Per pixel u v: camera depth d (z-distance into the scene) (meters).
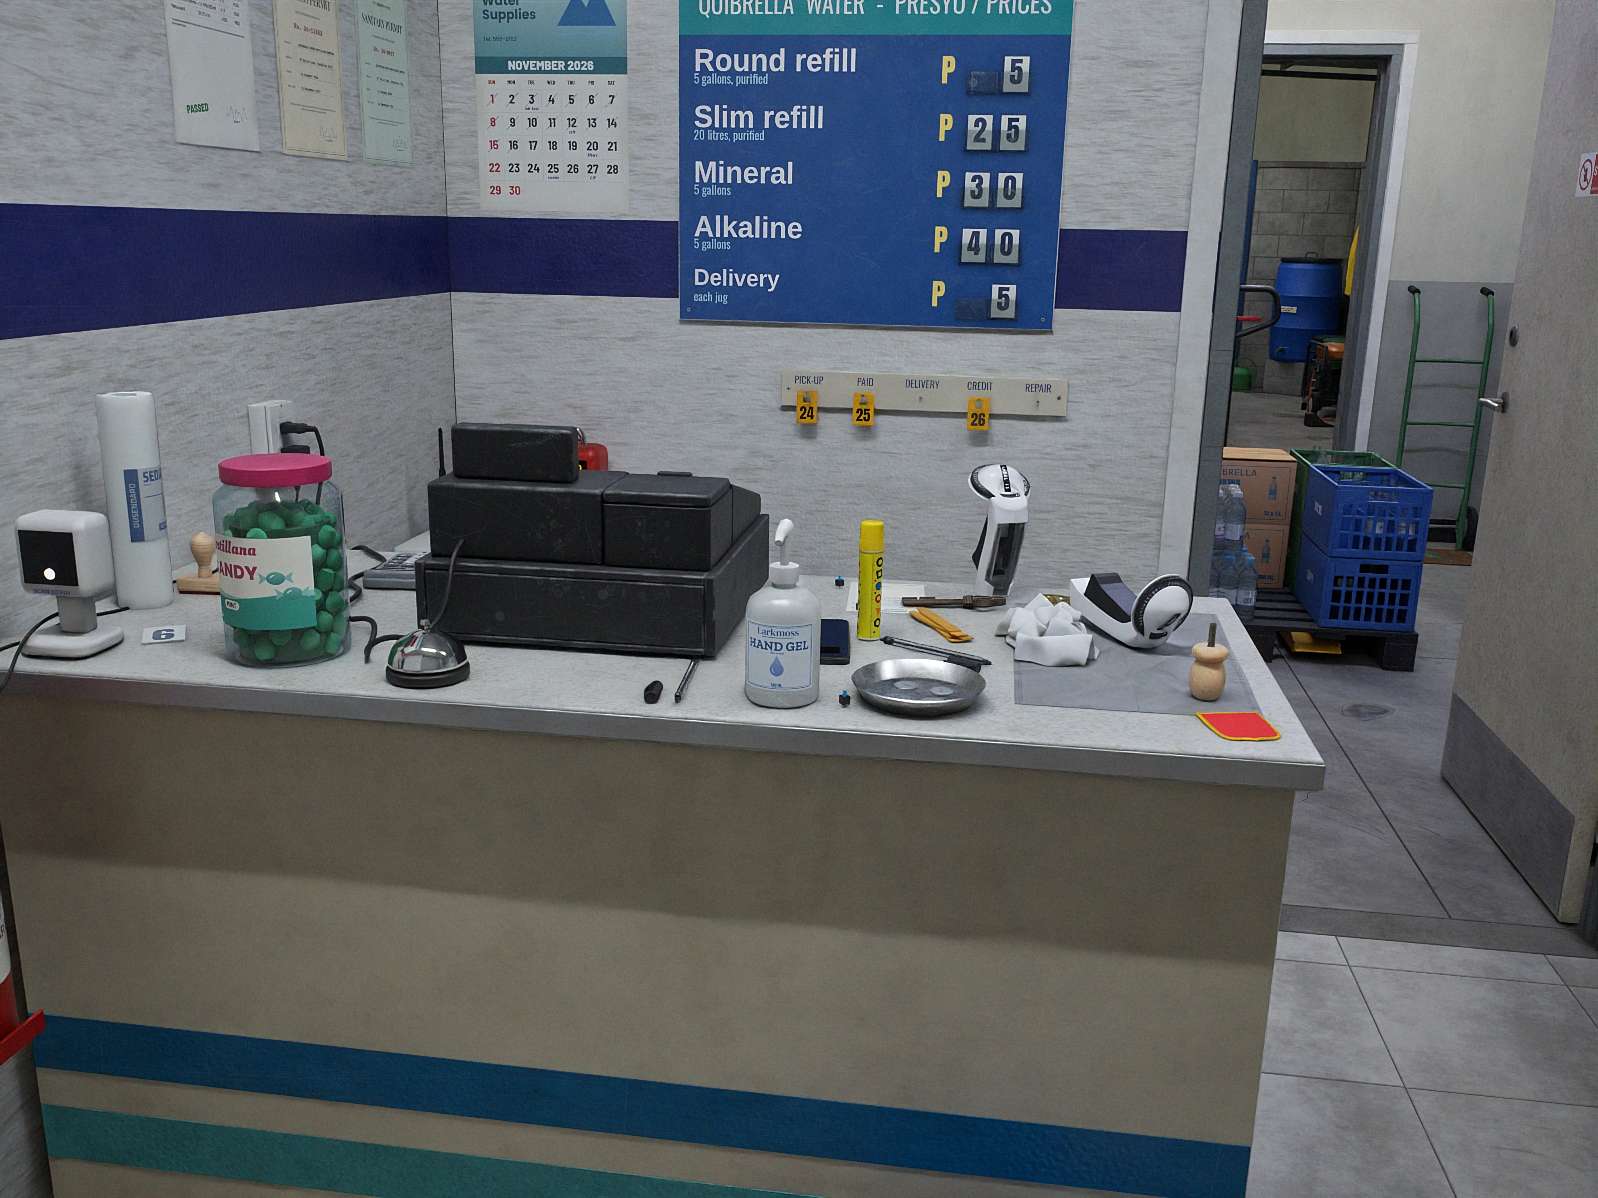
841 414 2.687
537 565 1.501
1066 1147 1.415
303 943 1.494
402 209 2.507
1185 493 2.616
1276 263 12.688
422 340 2.626
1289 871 3.085
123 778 1.475
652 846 1.400
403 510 2.585
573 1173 1.516
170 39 1.792
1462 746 3.492
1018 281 2.561
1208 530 2.635
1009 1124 1.418
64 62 1.599
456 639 1.419
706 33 2.533
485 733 1.396
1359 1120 2.218
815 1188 1.474
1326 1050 2.408
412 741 1.411
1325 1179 2.077
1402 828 3.322
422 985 1.484
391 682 1.393
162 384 1.820
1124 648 1.564
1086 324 2.576
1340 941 2.782
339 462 2.323
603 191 2.646
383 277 2.447
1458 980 2.644
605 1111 1.489
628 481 1.532
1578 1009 2.552
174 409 1.849
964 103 2.497
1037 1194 1.435
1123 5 2.429
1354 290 6.409
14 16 1.515
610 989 1.450
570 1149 1.509
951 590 1.805
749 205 2.600
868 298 2.611
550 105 2.620
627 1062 1.470
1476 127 6.019
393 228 2.475
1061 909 1.350
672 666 1.472
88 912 1.526
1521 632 3.153
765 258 2.621
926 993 1.395
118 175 1.707
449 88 2.642
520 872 1.431
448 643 1.401
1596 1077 2.345
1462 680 3.524
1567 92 3.067
